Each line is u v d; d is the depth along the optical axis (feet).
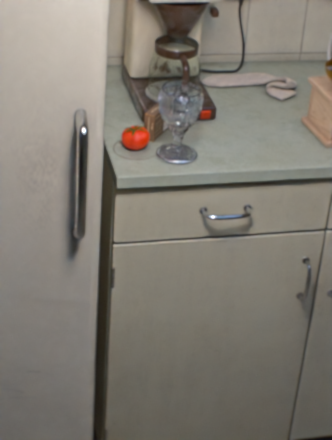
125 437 8.103
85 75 6.218
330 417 8.492
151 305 7.459
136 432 8.099
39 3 5.913
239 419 8.269
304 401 8.323
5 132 6.302
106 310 7.532
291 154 7.205
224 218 7.043
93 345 7.351
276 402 8.258
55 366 7.359
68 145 6.445
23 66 6.099
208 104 7.536
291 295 7.696
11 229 6.677
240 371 7.992
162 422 8.102
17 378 7.343
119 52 8.257
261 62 8.550
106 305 7.518
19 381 7.362
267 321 7.780
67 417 7.643
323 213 7.357
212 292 7.517
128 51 7.823
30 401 7.483
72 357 7.349
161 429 8.140
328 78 7.468
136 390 7.863
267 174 7.017
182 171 6.896
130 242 7.162
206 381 7.970
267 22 8.397
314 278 7.657
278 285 7.617
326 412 8.449
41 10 5.938
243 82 8.109
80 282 7.017
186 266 7.341
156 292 7.406
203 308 7.578
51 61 6.121
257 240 7.356
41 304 7.044
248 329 7.781
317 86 7.348
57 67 6.150
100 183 6.669
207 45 8.392
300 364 8.093
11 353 7.212
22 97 6.204
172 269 7.329
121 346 7.601
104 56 6.197
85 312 7.161
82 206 6.497
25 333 7.146
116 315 7.438
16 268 6.845
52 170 6.514
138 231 7.095
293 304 7.747
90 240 6.855
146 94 7.597
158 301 7.453
